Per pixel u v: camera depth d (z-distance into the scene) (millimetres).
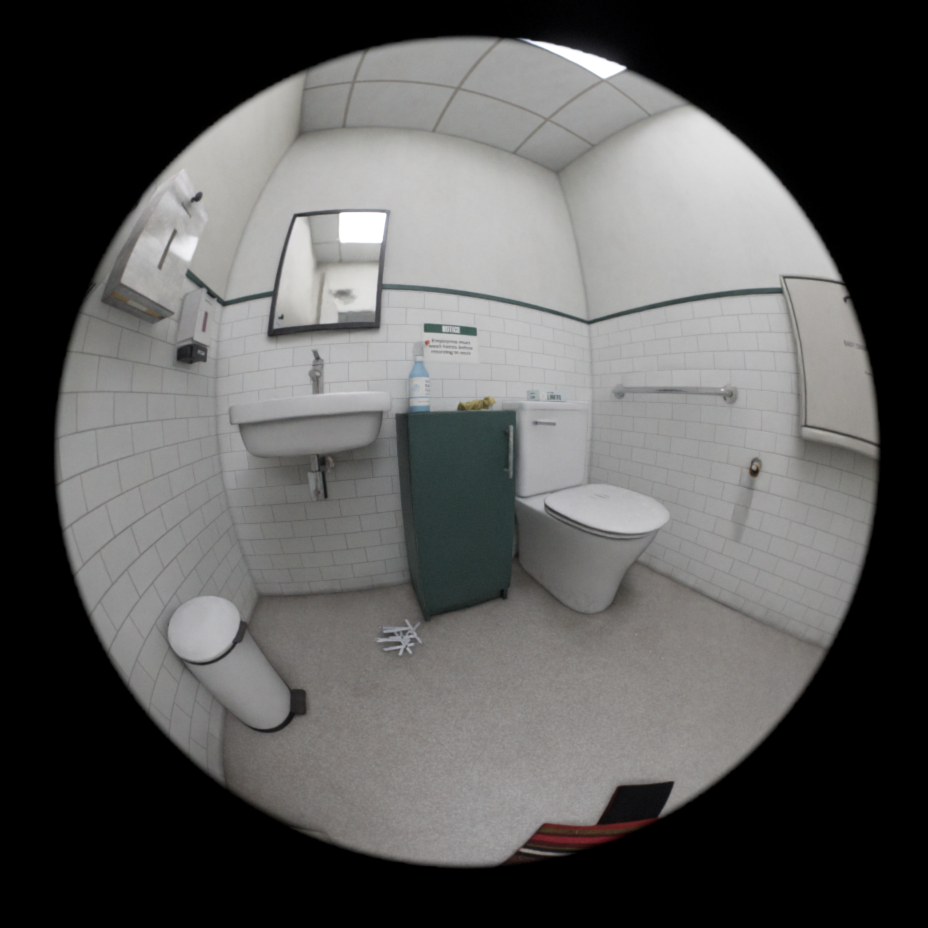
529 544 1125
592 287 1230
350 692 496
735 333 550
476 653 709
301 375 830
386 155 703
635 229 818
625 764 183
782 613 269
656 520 657
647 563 1060
